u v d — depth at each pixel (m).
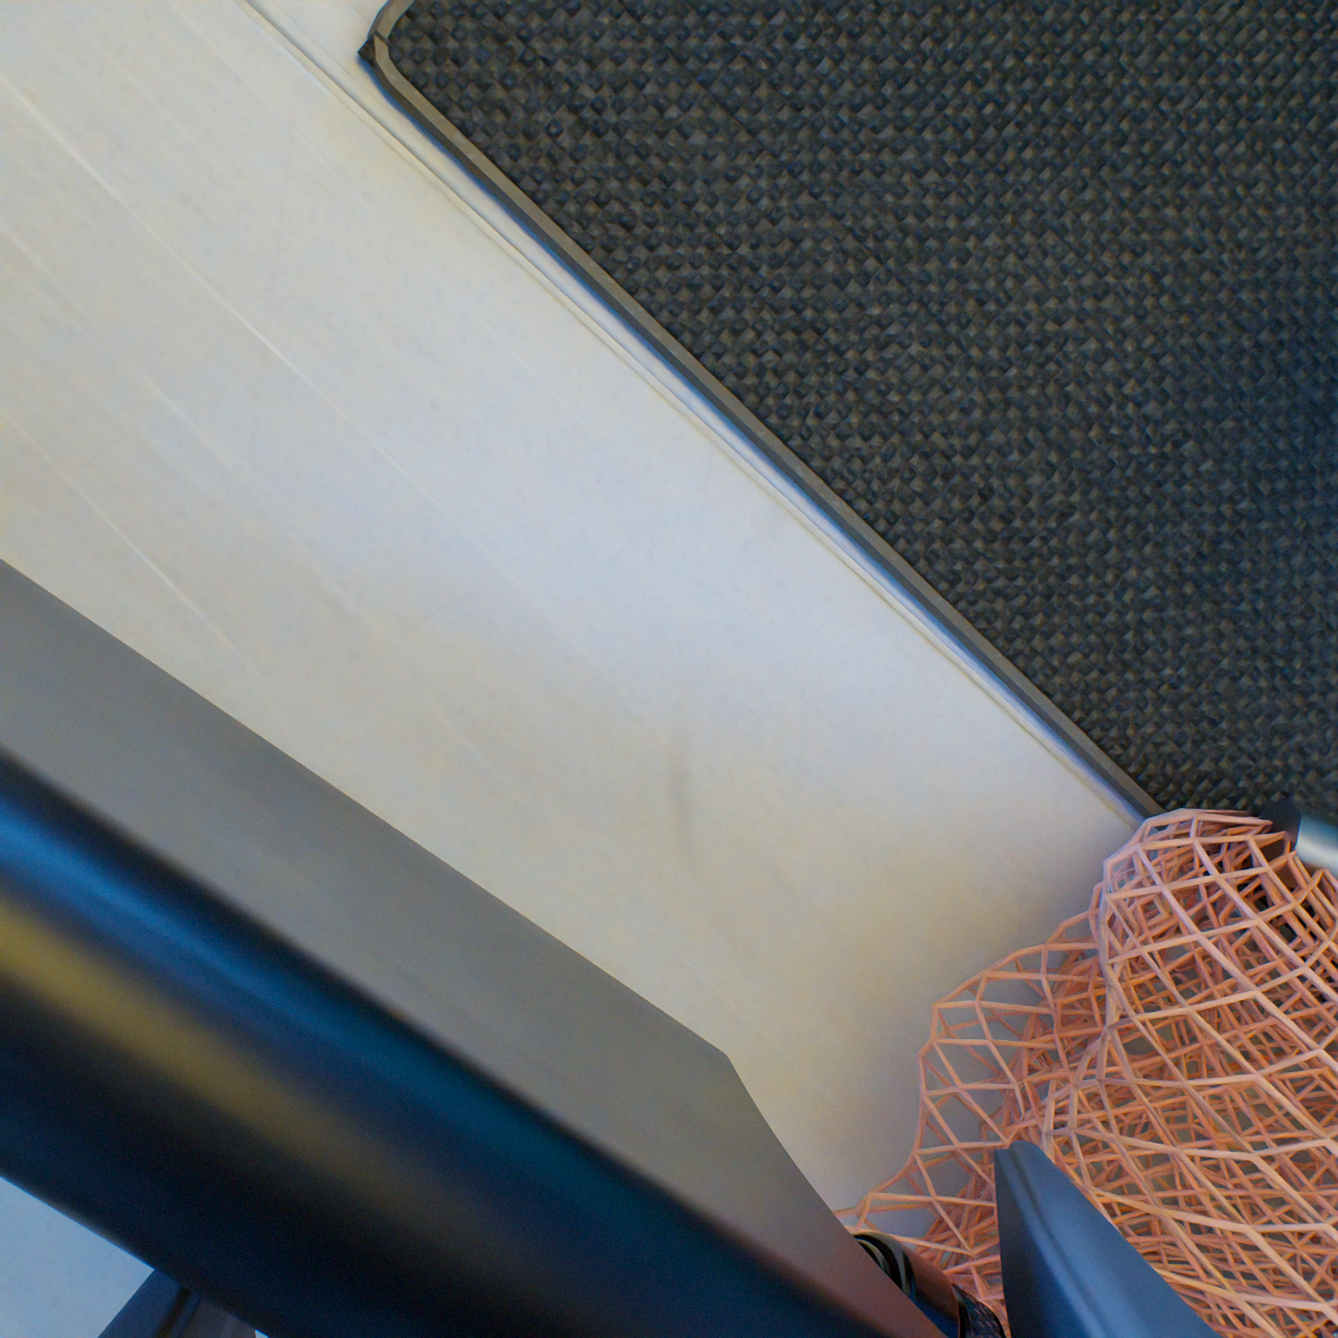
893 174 0.206
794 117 0.203
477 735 0.207
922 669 0.218
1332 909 0.213
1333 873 0.219
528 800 0.210
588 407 0.205
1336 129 0.217
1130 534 0.219
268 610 0.201
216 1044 0.098
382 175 0.197
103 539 0.196
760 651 0.213
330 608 0.202
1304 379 0.221
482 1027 0.127
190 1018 0.098
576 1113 0.115
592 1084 0.137
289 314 0.197
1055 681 0.219
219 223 0.194
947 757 0.220
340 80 0.195
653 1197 0.109
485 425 0.203
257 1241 0.099
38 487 0.194
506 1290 0.102
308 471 0.200
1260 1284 0.234
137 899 0.099
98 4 0.189
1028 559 0.217
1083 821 0.225
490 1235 0.102
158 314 0.194
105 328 0.193
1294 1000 0.210
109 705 0.152
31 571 0.195
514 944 0.176
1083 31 0.209
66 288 0.192
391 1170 0.100
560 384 0.204
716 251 0.204
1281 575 0.223
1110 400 0.216
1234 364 0.218
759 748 0.215
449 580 0.204
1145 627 0.220
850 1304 0.115
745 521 0.211
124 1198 0.098
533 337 0.203
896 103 0.205
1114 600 0.219
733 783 0.215
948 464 0.213
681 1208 0.110
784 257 0.205
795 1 0.201
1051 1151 0.184
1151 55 0.211
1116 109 0.211
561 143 0.198
